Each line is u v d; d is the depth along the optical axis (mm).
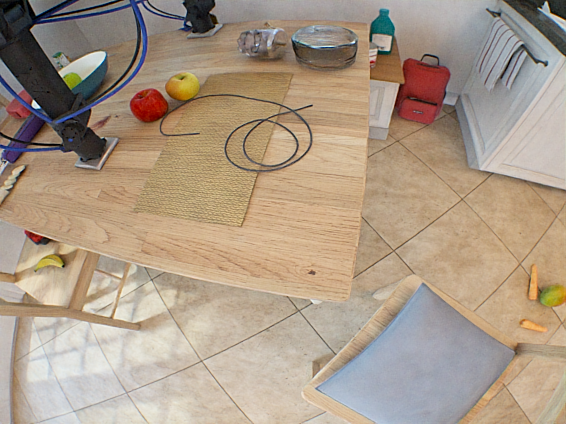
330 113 479
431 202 1187
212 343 1028
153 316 1094
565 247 988
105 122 556
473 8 771
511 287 969
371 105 1150
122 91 607
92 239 422
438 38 1024
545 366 763
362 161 429
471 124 1216
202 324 1065
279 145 458
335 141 450
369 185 1254
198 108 520
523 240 1047
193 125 499
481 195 1172
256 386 935
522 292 948
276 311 1064
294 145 455
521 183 1171
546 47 488
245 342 1020
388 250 1120
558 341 800
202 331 1052
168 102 549
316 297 351
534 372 766
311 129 466
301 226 394
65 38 1074
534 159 918
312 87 516
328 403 523
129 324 996
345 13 1029
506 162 1019
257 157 448
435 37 1025
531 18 482
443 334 487
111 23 1137
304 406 881
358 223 387
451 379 431
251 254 384
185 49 662
